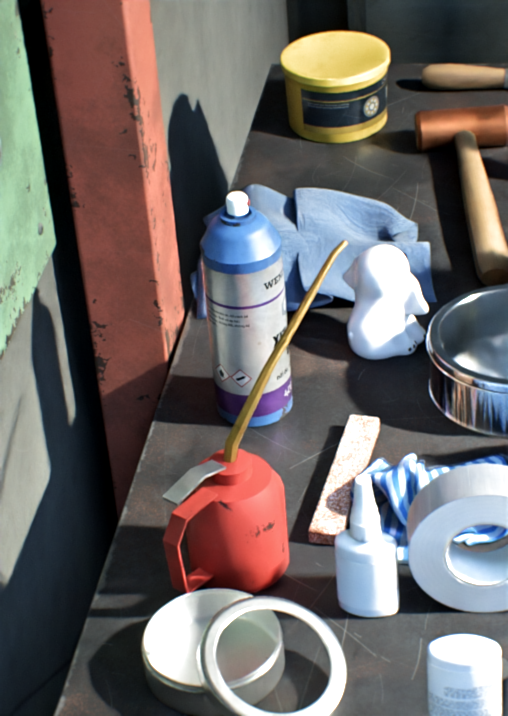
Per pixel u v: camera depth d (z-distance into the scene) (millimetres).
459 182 1825
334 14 2818
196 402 1547
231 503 1300
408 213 1782
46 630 1594
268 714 1213
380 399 1531
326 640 1261
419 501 1283
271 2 2682
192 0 2124
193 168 2158
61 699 1269
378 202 1742
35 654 1563
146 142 1501
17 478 1493
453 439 1479
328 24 2829
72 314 1644
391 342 1566
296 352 1598
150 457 1488
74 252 1644
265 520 1311
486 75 1971
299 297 1648
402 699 1245
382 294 1547
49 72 1550
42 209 1407
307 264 1657
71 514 1663
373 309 1556
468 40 2896
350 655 1283
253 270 1424
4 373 1449
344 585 1303
